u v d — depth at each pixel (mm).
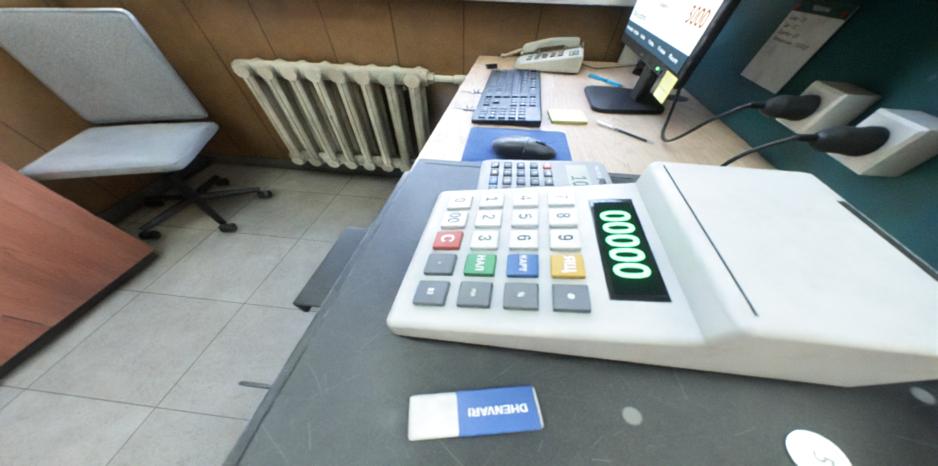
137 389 861
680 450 141
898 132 330
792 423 151
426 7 993
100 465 733
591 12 953
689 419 151
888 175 360
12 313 842
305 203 1521
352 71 1112
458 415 141
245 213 1452
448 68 1157
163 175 1251
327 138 1391
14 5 1014
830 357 119
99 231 999
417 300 162
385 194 1594
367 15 1033
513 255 177
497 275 172
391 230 251
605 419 150
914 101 357
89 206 1283
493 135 586
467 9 985
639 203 200
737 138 609
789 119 448
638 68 966
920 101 352
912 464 139
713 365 151
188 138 1137
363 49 1133
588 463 137
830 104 406
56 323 933
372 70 1105
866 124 361
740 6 678
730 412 154
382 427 146
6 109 1032
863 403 158
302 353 172
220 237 1327
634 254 167
